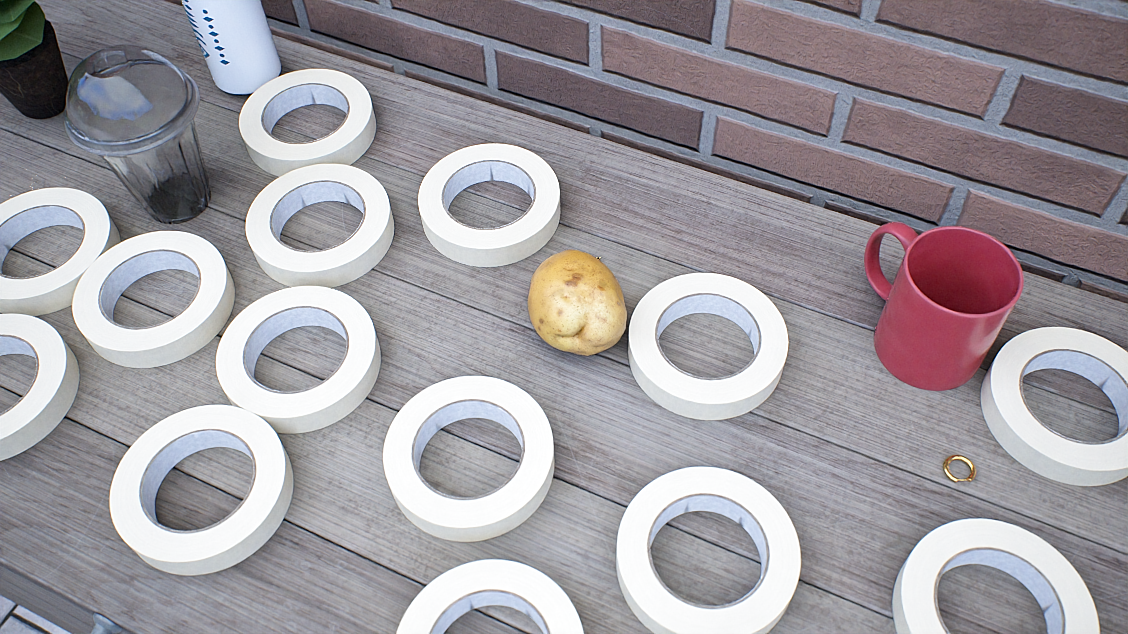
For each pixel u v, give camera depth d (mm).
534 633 650
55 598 941
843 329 784
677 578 669
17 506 711
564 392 756
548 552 682
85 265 809
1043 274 855
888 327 738
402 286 819
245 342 761
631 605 651
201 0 864
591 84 919
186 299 816
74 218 853
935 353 711
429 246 844
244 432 715
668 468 717
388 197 877
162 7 1042
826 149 855
